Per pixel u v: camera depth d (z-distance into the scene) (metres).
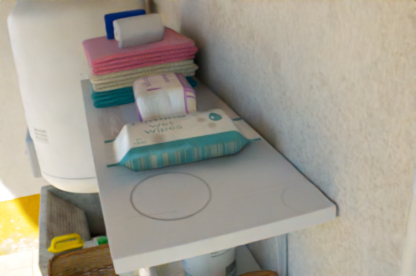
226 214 0.510
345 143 0.466
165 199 0.551
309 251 0.606
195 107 0.739
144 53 0.848
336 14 0.429
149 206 0.540
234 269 0.799
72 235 2.053
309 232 0.596
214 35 0.830
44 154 1.350
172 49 0.868
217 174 0.596
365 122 0.422
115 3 1.204
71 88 1.228
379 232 0.431
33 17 1.162
